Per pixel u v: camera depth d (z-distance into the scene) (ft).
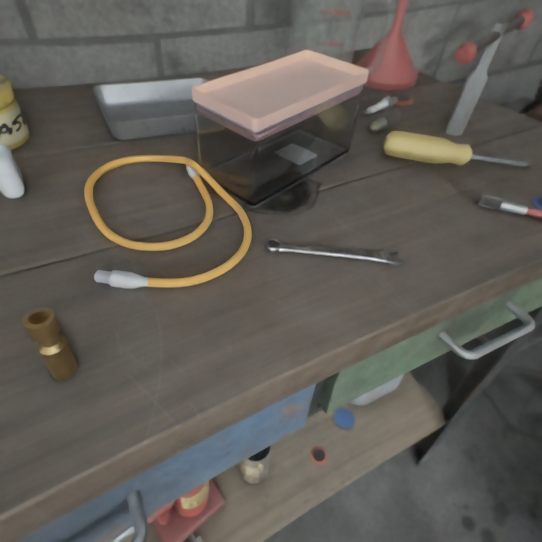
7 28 2.051
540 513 3.530
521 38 3.850
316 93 1.468
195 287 1.236
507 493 3.608
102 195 1.547
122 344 1.077
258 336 1.118
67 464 0.868
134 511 1.110
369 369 1.474
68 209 1.473
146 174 1.670
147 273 1.268
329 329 1.149
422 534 3.342
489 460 3.784
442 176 1.784
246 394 0.998
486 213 1.599
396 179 1.751
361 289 1.270
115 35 2.257
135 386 0.994
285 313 1.182
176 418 0.942
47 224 1.407
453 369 4.429
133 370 1.024
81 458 0.876
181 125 1.886
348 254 1.362
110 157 1.743
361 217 1.543
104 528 1.192
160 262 1.306
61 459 0.874
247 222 1.440
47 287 1.206
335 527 3.323
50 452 0.883
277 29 2.661
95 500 1.064
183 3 2.316
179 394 0.984
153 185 1.617
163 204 1.531
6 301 1.162
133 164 1.717
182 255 1.336
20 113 1.730
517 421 4.069
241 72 1.575
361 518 3.379
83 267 1.271
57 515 0.900
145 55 2.377
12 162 1.427
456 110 2.005
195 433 0.988
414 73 2.501
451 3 3.229
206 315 1.160
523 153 1.953
